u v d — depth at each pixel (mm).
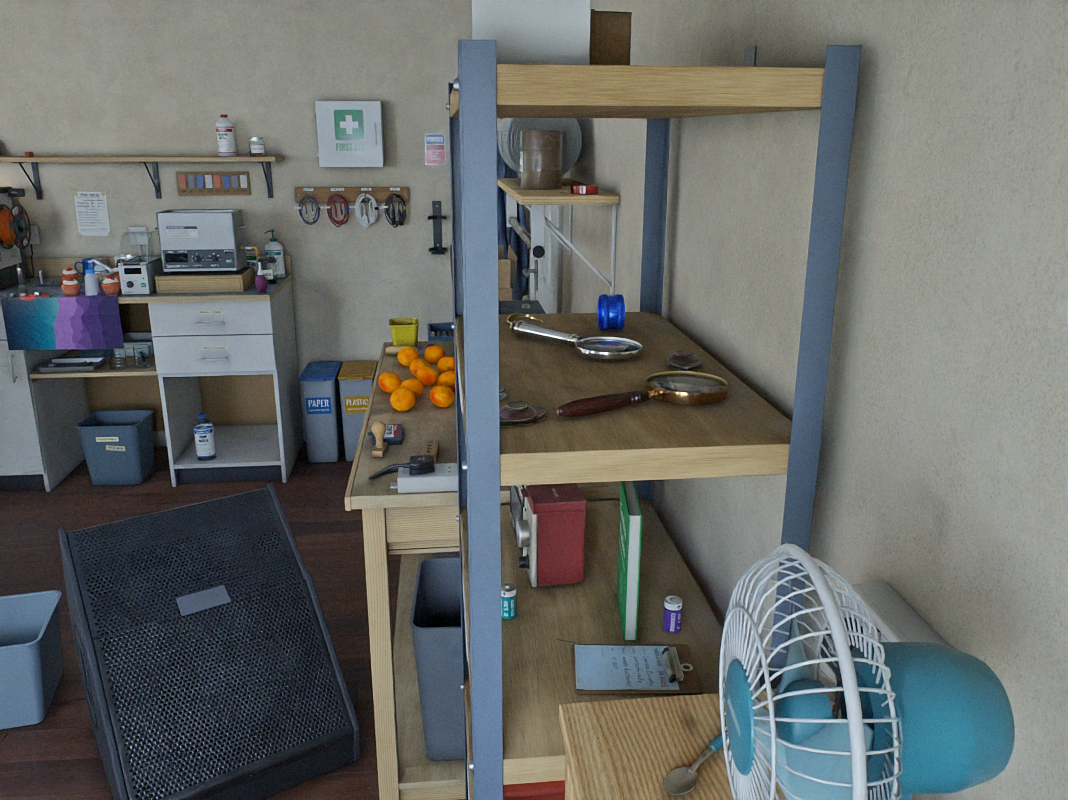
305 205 4201
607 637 1245
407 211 4315
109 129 4059
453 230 1527
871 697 509
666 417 1009
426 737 1953
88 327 3699
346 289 4393
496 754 995
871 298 848
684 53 1458
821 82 819
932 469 750
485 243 827
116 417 4123
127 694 2020
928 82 739
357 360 4504
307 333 4435
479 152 802
